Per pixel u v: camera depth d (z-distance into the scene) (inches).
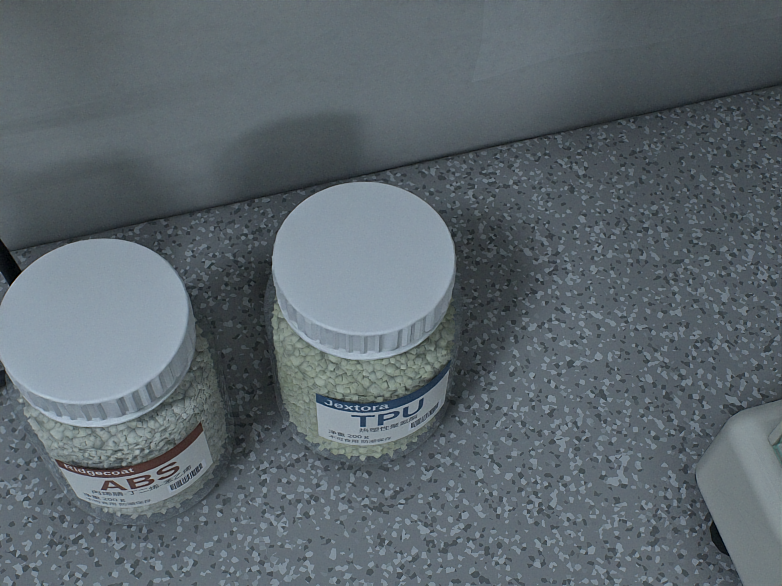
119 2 16.78
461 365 19.93
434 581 17.87
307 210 16.26
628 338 20.31
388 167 22.36
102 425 15.19
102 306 15.32
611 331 20.38
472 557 18.09
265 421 19.25
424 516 18.43
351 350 15.65
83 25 16.96
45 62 17.38
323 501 18.52
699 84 23.03
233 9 17.57
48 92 17.94
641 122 23.01
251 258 21.00
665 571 18.06
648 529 18.42
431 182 22.05
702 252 21.35
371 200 16.39
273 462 18.86
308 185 22.10
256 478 18.70
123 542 18.06
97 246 15.83
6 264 16.64
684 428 19.40
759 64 23.04
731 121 23.09
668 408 19.59
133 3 16.88
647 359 20.10
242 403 19.42
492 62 20.51
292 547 18.10
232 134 20.12
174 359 15.02
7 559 17.87
